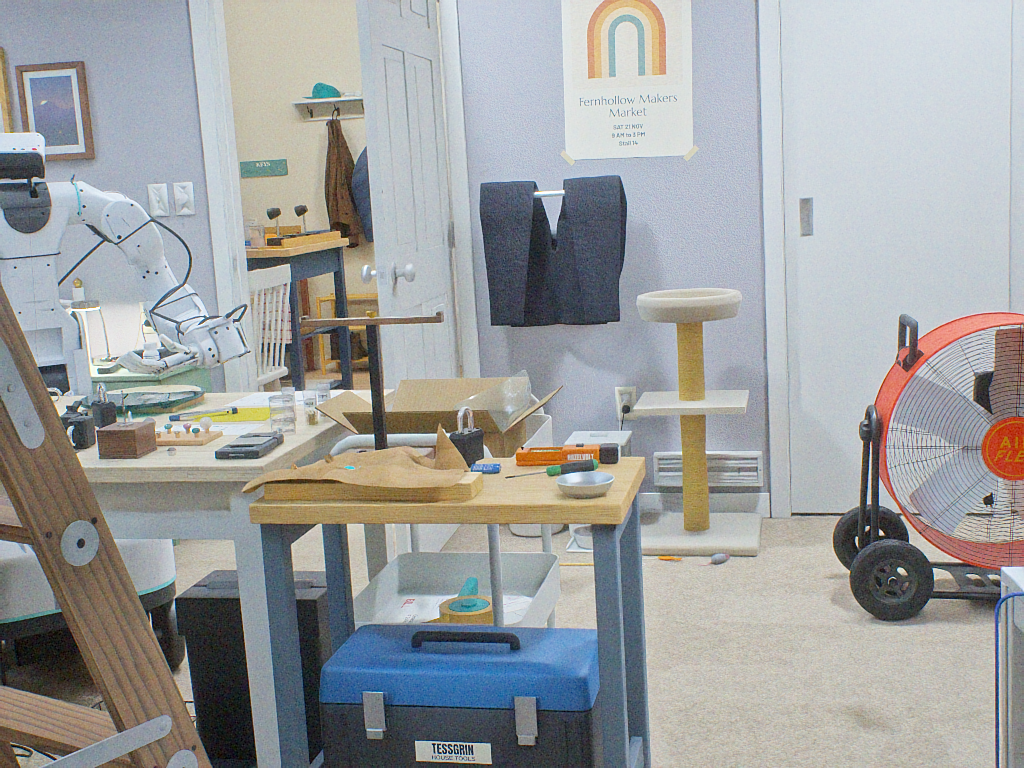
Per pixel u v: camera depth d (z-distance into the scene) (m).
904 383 3.312
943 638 3.197
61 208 3.059
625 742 1.742
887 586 3.325
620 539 1.932
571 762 1.792
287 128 8.299
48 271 3.076
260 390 5.572
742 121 4.166
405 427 2.222
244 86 8.313
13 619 3.008
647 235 4.291
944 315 4.148
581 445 1.919
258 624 2.110
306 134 8.279
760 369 4.285
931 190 4.094
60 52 4.623
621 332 4.363
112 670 1.465
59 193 3.059
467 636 1.895
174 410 2.581
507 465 1.937
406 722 1.835
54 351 3.145
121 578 1.478
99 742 1.442
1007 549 3.518
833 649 3.164
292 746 1.848
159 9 4.519
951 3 3.992
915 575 3.303
